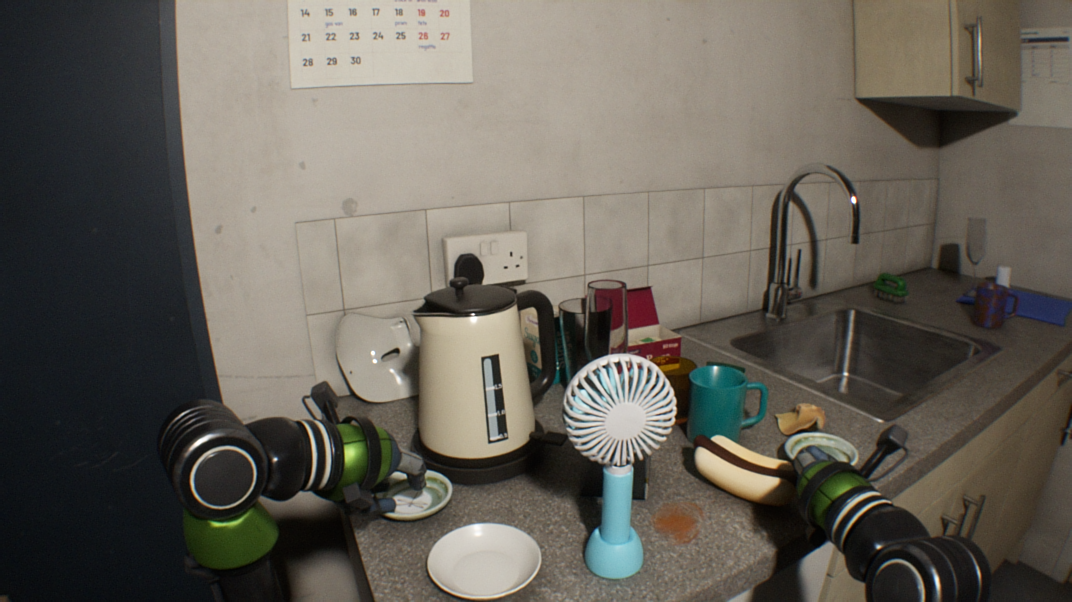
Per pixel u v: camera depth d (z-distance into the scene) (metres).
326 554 0.981
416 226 0.925
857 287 1.460
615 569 0.496
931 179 1.570
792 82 1.225
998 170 1.395
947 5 1.032
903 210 1.519
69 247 0.871
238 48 0.760
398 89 0.874
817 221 1.341
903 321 1.150
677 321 1.201
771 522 0.557
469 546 0.546
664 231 1.137
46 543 0.925
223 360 0.843
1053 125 1.204
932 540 0.327
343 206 0.877
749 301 1.286
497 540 0.551
